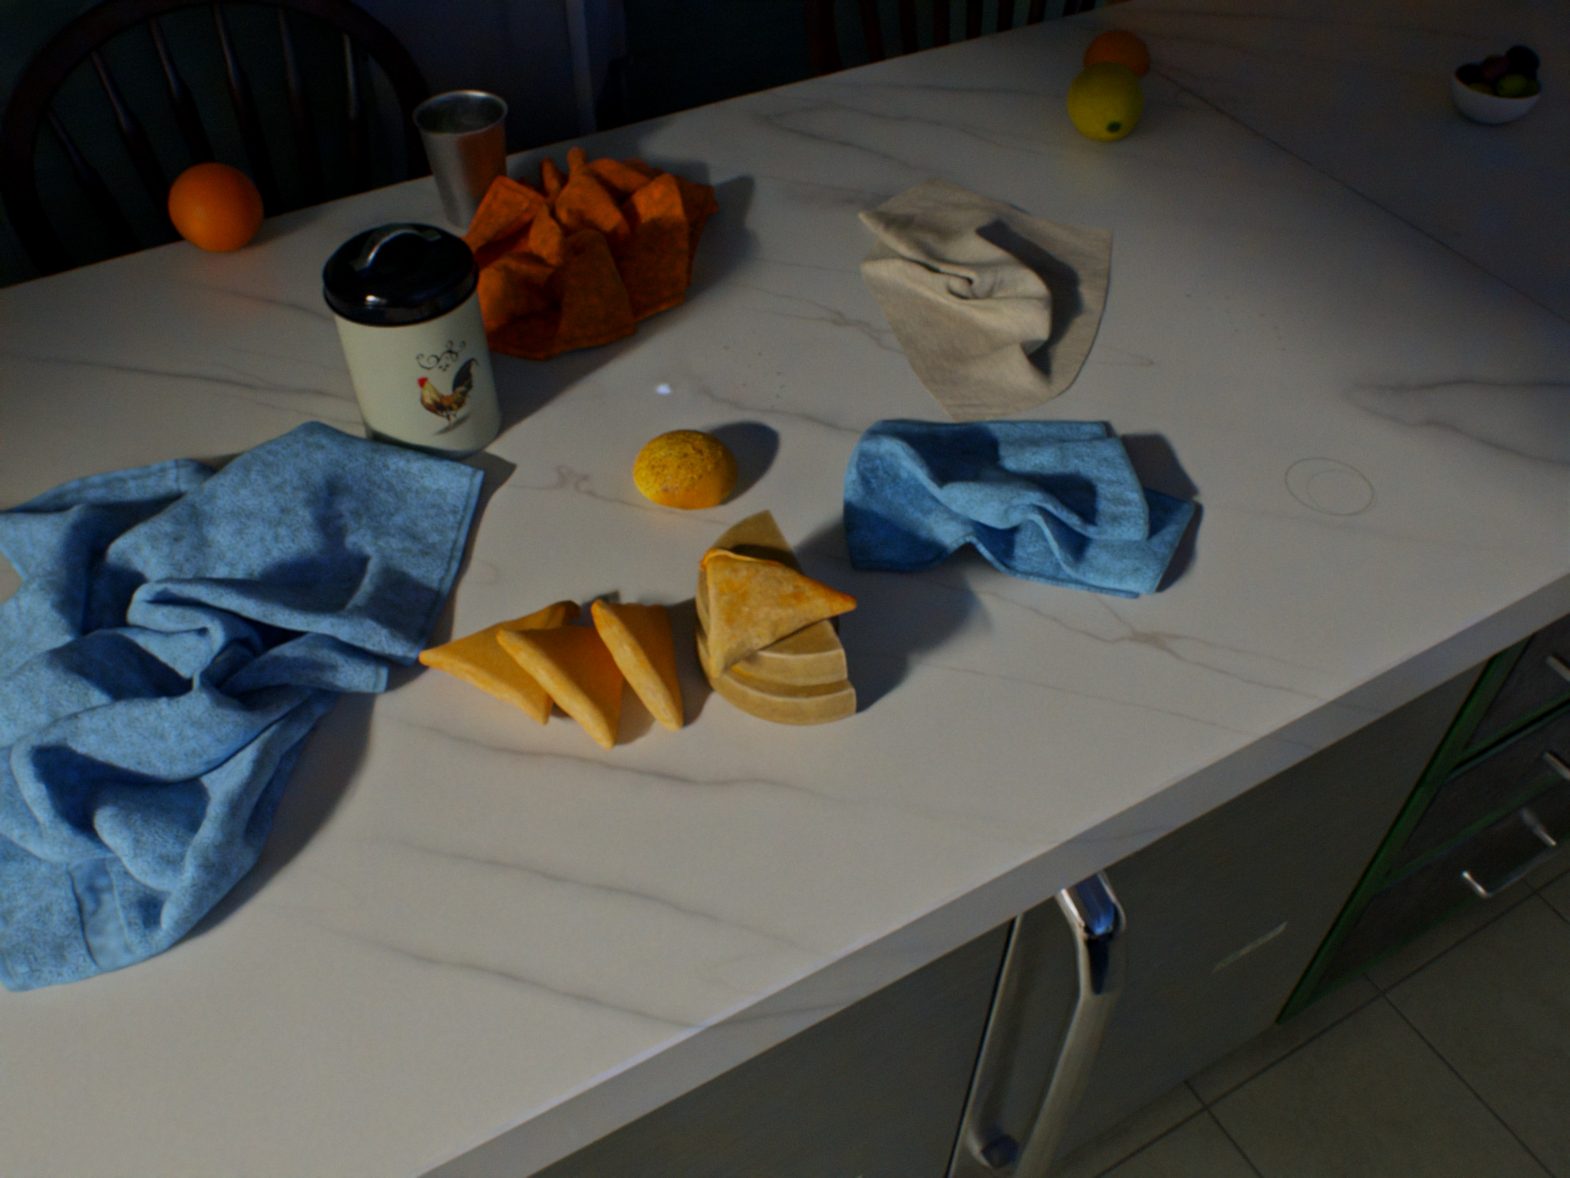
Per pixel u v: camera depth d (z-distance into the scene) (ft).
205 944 2.384
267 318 3.735
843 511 3.090
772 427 3.410
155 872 2.377
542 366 3.584
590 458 3.322
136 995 2.313
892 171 4.326
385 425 3.219
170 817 2.452
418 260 3.033
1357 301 3.830
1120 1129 5.177
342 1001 2.311
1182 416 3.454
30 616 2.717
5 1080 2.203
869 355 3.627
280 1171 2.106
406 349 3.043
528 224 4.059
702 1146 2.906
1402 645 2.905
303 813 2.582
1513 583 3.040
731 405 3.472
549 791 2.624
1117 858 2.768
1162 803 2.697
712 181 4.273
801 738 2.719
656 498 3.155
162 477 3.151
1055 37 5.052
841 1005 2.529
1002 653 2.882
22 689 2.523
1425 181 4.320
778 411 3.456
